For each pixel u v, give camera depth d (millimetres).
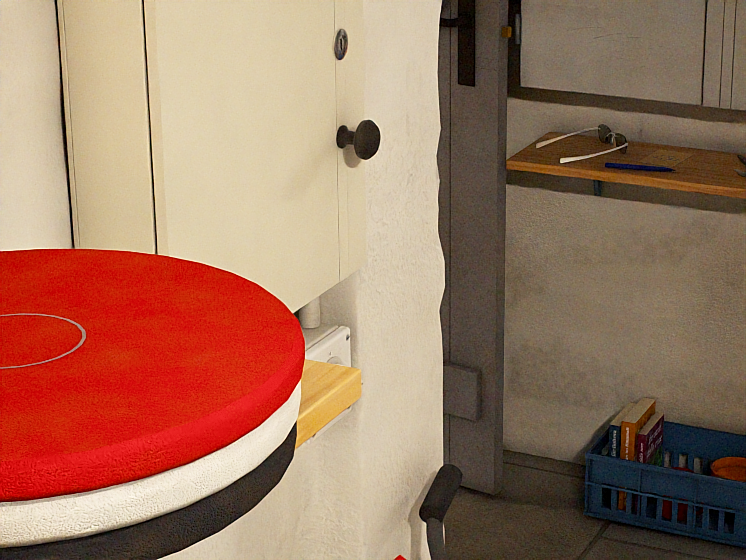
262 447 960
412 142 1755
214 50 1349
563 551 3707
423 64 1754
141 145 1311
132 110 1305
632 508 3842
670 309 3883
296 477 1777
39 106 1314
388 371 1782
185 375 973
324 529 1813
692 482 3706
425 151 1796
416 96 1748
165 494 908
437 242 1857
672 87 3506
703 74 3476
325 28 1501
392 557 1855
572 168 3613
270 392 962
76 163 1343
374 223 1708
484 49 3609
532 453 4139
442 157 3747
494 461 3894
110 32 1293
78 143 1336
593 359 4002
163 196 1318
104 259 1153
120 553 899
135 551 902
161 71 1289
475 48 3621
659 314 3897
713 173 3564
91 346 1014
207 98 1350
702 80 3476
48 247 1346
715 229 3779
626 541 3748
